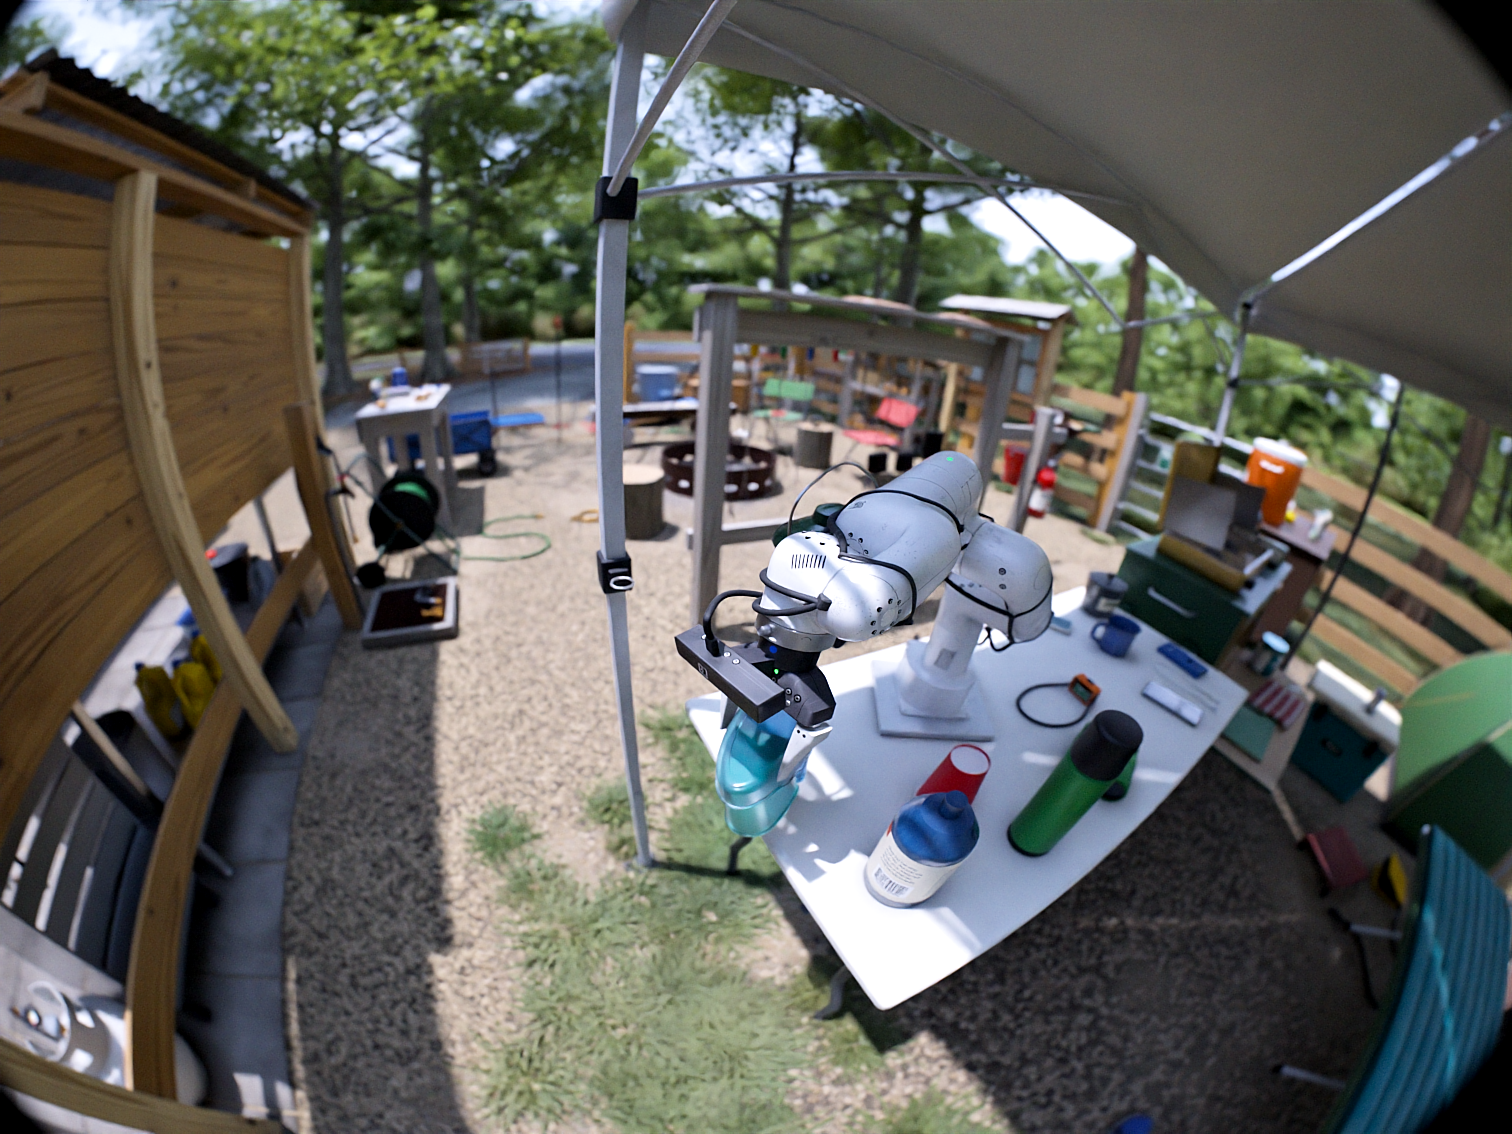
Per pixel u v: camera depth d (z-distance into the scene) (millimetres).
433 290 10176
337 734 1455
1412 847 623
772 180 531
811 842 606
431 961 833
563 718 1716
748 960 962
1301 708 1070
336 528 1821
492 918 986
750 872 1196
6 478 305
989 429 2354
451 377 11304
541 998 803
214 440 1172
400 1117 414
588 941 960
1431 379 605
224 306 1112
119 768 568
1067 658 1003
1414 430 5335
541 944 945
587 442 5314
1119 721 473
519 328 31155
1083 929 950
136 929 354
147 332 658
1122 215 832
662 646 2160
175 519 875
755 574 2801
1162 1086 418
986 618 708
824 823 636
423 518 2408
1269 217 686
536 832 1268
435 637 2027
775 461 3977
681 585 2639
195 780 804
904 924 485
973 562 549
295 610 1906
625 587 691
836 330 1853
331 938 793
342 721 1518
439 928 926
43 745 328
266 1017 506
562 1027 746
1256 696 1167
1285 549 1189
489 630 2159
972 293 44004
